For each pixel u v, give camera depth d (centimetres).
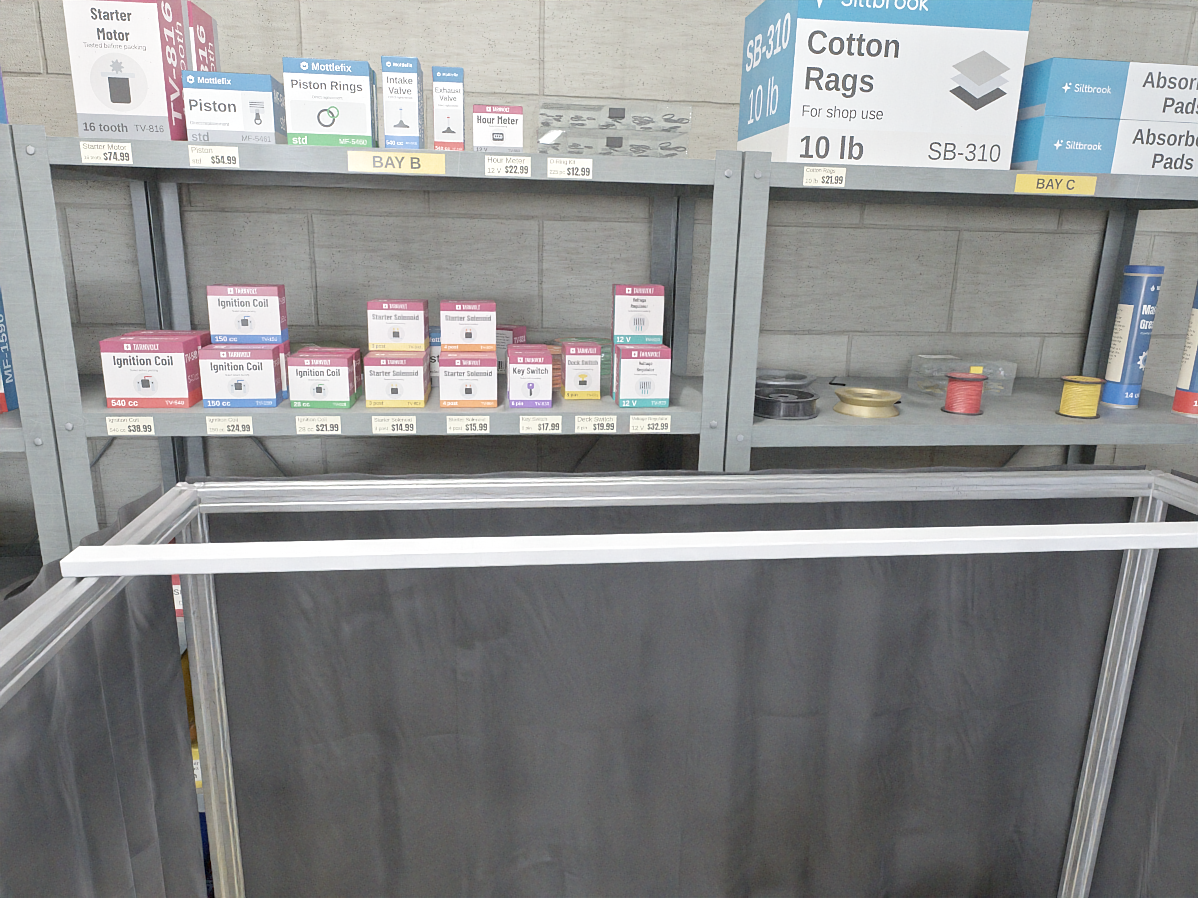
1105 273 169.3
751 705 121.8
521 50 147.5
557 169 110.7
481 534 109.6
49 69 139.7
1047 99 118.5
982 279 168.0
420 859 120.4
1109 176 119.8
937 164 119.7
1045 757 132.5
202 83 106.1
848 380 164.0
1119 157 122.0
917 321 168.7
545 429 119.4
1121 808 128.7
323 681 112.4
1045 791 133.9
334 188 149.6
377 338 123.7
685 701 120.6
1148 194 121.1
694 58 151.2
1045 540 85.0
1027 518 119.5
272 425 114.8
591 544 79.8
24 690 71.2
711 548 80.5
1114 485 115.1
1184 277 173.0
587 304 160.0
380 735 116.7
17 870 71.7
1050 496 113.5
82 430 111.7
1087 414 133.5
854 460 174.7
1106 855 131.6
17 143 102.3
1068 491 113.7
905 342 169.5
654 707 120.8
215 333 119.7
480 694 115.1
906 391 153.6
